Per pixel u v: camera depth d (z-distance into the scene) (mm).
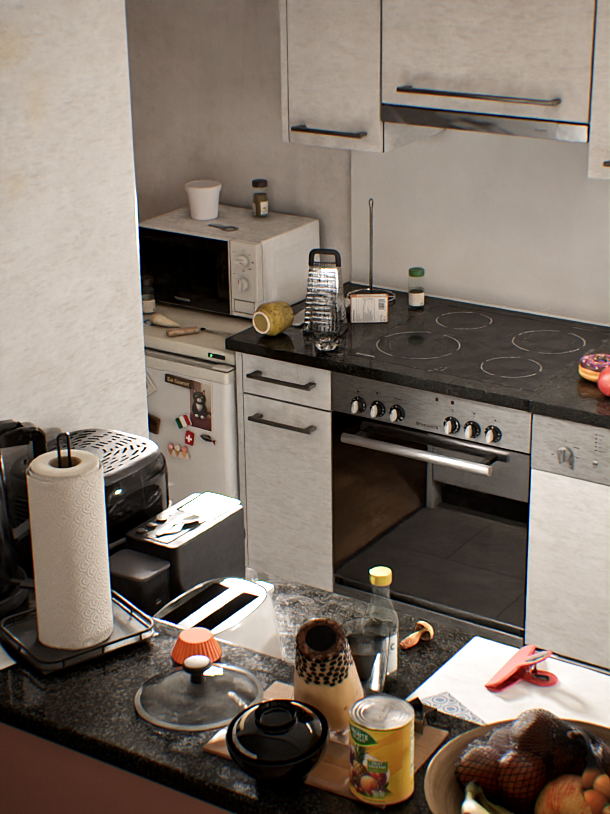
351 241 4518
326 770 1936
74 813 2120
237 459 4256
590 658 3814
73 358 2712
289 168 4567
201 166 4742
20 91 2487
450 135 4238
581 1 3569
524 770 1776
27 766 2145
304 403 4057
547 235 4170
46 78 2531
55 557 2157
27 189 2541
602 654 3792
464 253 4325
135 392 2873
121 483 2524
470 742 1883
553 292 4212
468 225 4291
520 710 2432
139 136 4838
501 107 3756
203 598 2454
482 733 1894
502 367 3871
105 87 2652
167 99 4735
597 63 3592
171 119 4750
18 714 2082
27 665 2189
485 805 1793
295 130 4050
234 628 2341
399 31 3844
